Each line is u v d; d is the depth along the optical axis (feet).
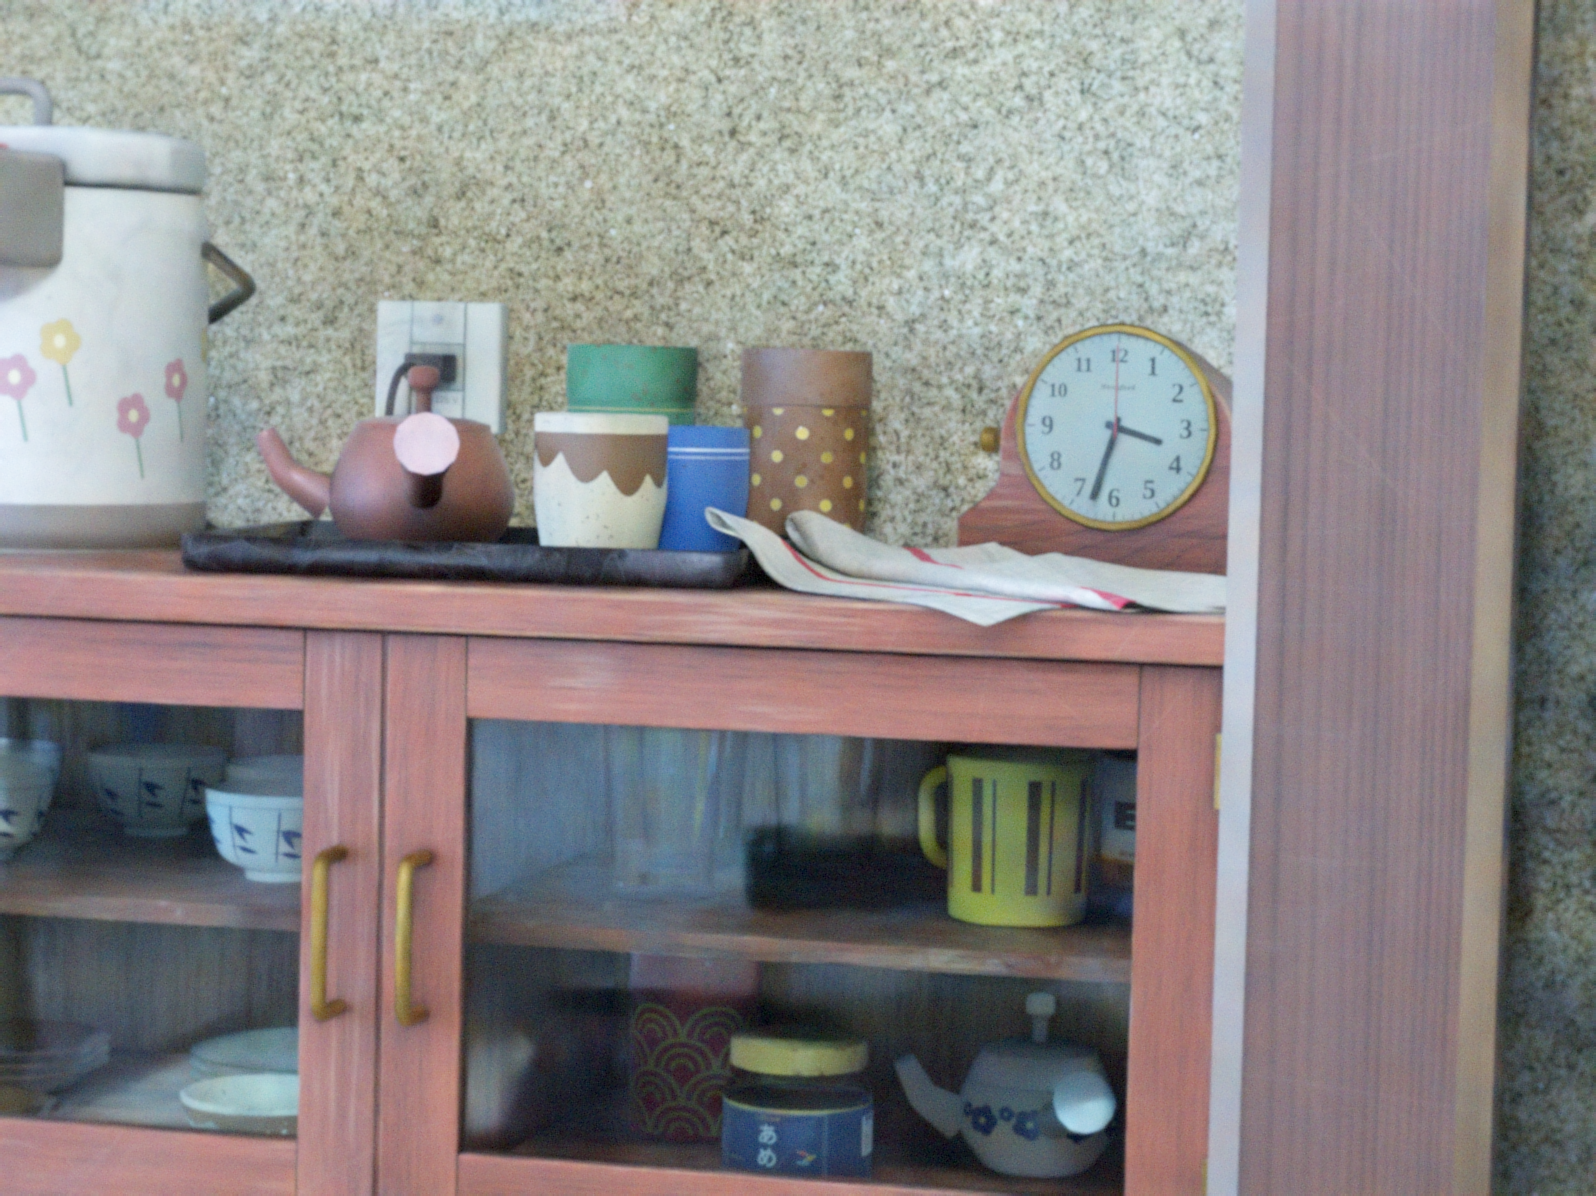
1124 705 5.683
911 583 6.139
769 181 7.252
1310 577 4.136
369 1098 6.010
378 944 5.999
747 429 6.423
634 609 5.810
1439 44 4.069
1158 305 7.086
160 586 5.996
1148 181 7.077
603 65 7.317
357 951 6.001
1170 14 7.049
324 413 7.496
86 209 6.544
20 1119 6.169
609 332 7.346
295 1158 6.048
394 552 6.039
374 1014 6.001
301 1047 6.033
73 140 6.515
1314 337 4.120
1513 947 6.998
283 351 7.509
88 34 7.569
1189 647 5.608
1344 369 4.114
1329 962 4.155
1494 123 4.063
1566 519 6.929
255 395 7.529
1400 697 4.120
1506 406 4.101
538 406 7.389
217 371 7.545
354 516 6.336
